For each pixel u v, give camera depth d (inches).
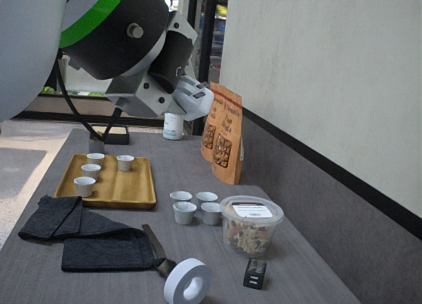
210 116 47.95
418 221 20.36
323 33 33.01
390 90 23.77
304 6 36.90
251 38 53.37
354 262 26.34
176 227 29.16
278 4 43.77
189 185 38.41
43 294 19.11
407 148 21.93
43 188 32.94
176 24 14.39
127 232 25.91
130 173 39.07
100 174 37.68
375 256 24.02
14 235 24.45
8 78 6.01
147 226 28.39
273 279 23.49
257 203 28.02
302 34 37.27
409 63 21.91
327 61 32.23
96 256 23.11
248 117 52.71
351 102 28.39
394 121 23.28
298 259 26.24
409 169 21.64
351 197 27.51
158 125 203.29
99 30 11.19
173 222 29.94
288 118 39.93
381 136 24.57
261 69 48.80
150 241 26.56
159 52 13.53
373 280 23.91
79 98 191.38
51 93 189.58
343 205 28.50
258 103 49.34
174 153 49.00
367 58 26.40
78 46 11.57
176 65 13.84
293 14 39.51
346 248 27.55
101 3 10.62
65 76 217.26
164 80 13.61
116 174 38.27
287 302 21.21
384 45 24.42
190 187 37.89
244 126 54.26
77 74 218.50
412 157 21.44
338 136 30.06
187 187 37.80
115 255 23.55
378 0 24.98
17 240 23.91
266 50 47.26
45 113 189.50
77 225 25.55
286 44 41.17
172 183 38.39
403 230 21.57
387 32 24.07
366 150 26.21
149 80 13.71
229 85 63.76
